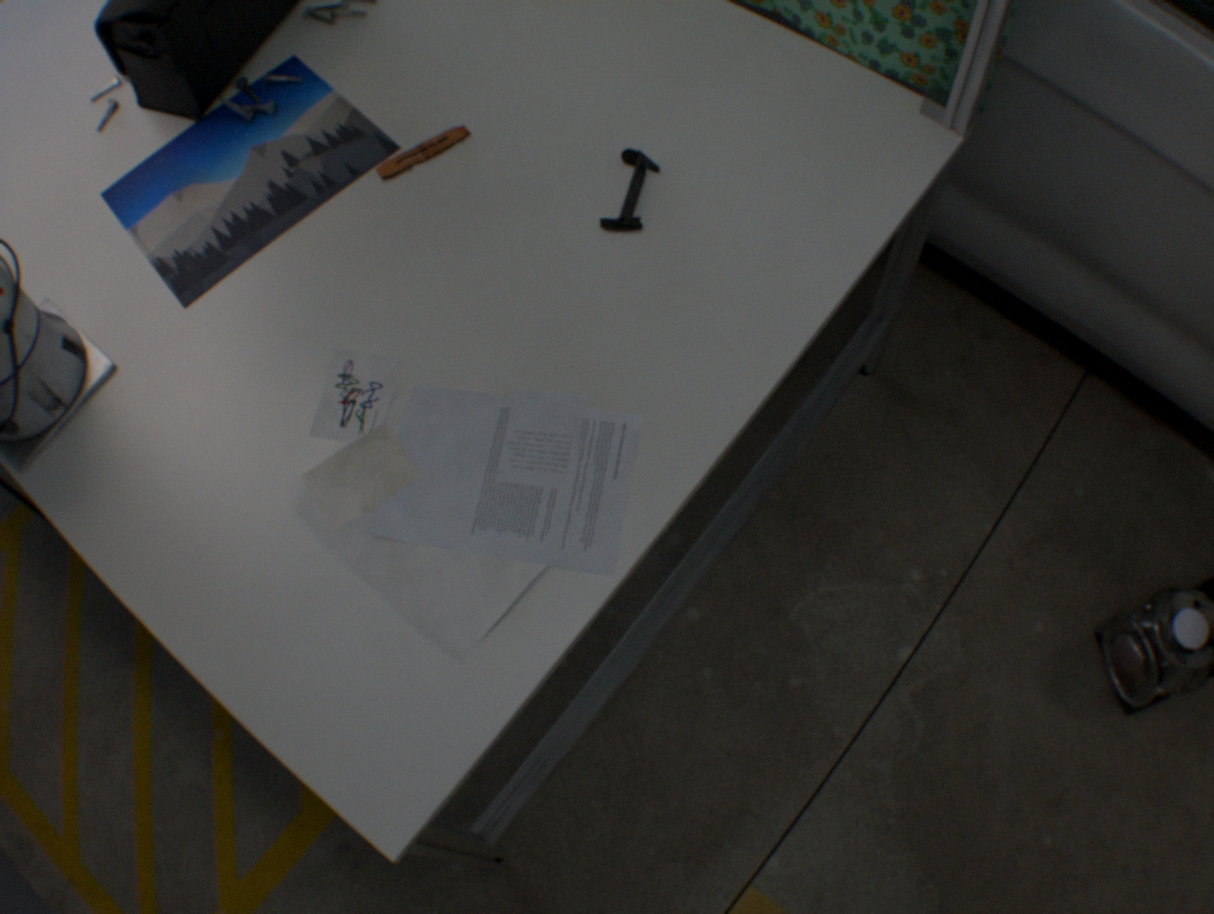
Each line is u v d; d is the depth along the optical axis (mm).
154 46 1337
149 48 1353
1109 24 1281
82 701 1854
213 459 1240
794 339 1280
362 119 1476
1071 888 1634
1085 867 1648
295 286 1348
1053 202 1617
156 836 1737
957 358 2109
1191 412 1814
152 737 1822
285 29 1587
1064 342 2118
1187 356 1680
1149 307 1660
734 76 1484
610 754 1791
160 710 1845
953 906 1640
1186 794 1687
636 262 1339
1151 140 1358
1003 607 1873
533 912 1674
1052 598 1875
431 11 1581
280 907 1682
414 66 1523
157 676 1875
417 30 1561
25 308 1164
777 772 1764
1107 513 1944
